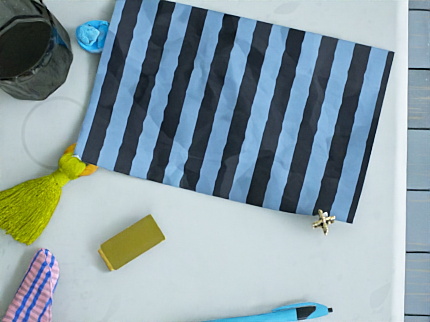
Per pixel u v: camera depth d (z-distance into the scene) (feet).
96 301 3.457
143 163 3.502
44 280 3.416
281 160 3.477
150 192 3.494
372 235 3.428
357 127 3.475
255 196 3.462
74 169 3.475
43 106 3.558
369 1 3.534
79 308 3.458
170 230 3.473
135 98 3.535
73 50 3.577
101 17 3.587
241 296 3.429
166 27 3.559
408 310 5.777
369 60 3.500
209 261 3.451
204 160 3.493
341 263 3.422
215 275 3.444
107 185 3.507
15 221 3.487
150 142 3.512
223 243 3.456
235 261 3.446
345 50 3.508
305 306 3.411
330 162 3.465
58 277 3.471
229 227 3.462
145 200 3.492
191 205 3.480
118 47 3.543
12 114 3.561
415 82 5.945
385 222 3.431
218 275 3.443
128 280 3.460
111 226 3.488
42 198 3.487
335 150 3.469
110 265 3.443
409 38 5.981
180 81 3.533
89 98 3.551
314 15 3.539
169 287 3.448
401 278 3.416
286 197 3.452
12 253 3.497
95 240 3.485
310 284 3.420
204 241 3.461
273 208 3.449
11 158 3.541
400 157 3.462
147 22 3.562
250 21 3.543
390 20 3.520
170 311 3.437
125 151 3.510
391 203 3.438
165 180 3.490
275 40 3.529
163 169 3.496
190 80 3.531
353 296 3.406
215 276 3.443
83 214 3.499
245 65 3.526
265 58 3.524
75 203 3.506
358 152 3.464
